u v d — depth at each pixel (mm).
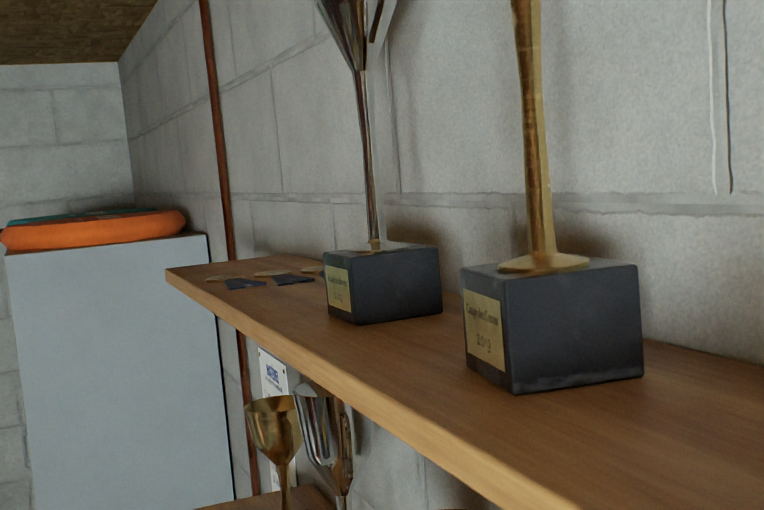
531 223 534
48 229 2106
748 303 531
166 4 2342
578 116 669
